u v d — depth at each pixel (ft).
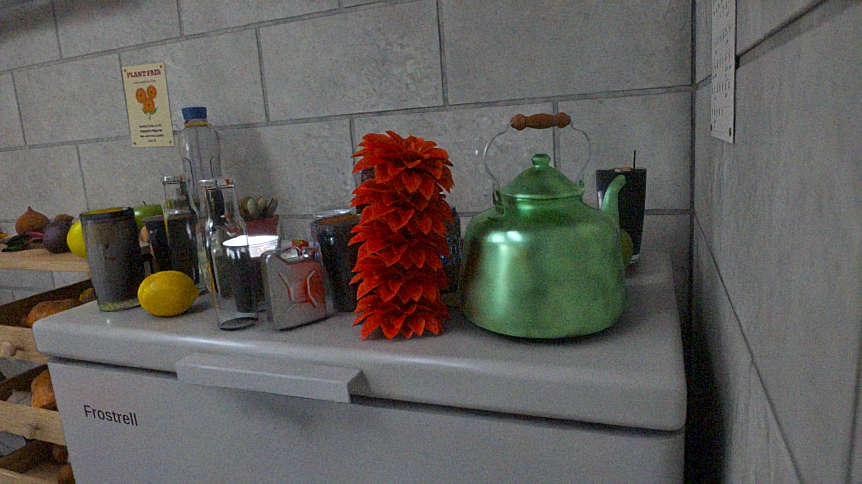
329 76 4.089
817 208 0.819
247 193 4.572
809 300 0.859
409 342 2.085
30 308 4.599
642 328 2.050
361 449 2.122
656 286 2.535
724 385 1.879
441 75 3.793
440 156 2.028
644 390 1.675
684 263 3.482
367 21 3.897
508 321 1.942
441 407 2.018
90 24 4.811
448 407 2.014
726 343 1.842
